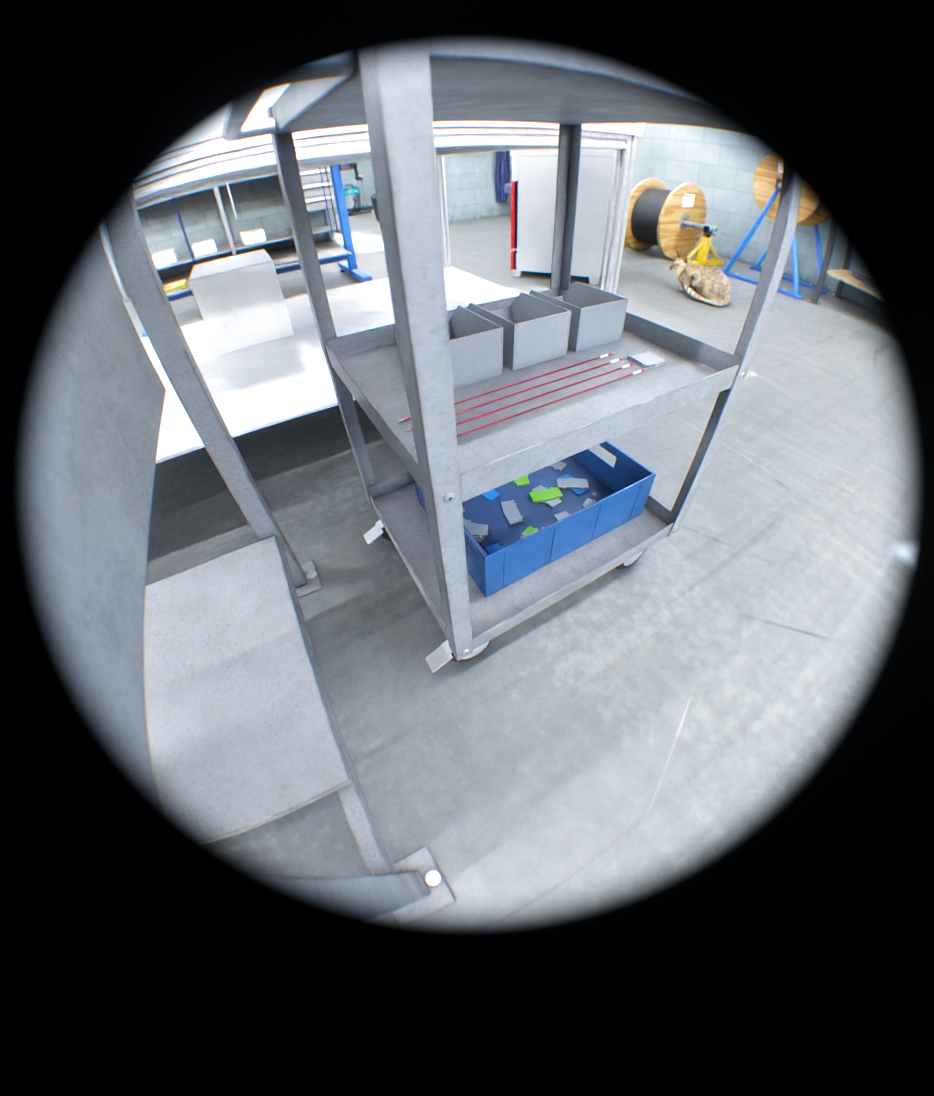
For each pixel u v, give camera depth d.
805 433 1.258
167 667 0.560
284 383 1.160
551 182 2.279
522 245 2.609
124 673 0.191
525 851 0.517
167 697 0.524
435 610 0.659
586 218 2.332
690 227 3.075
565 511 0.853
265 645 0.591
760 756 0.580
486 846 0.525
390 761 0.622
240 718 0.507
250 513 0.713
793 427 1.286
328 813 0.561
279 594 0.661
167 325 0.480
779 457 1.166
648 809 0.546
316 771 0.459
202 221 3.804
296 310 1.709
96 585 0.200
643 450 1.217
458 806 0.569
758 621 0.770
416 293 0.256
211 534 1.025
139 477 0.320
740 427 1.294
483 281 1.893
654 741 0.623
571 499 0.886
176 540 1.012
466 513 0.867
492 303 0.784
